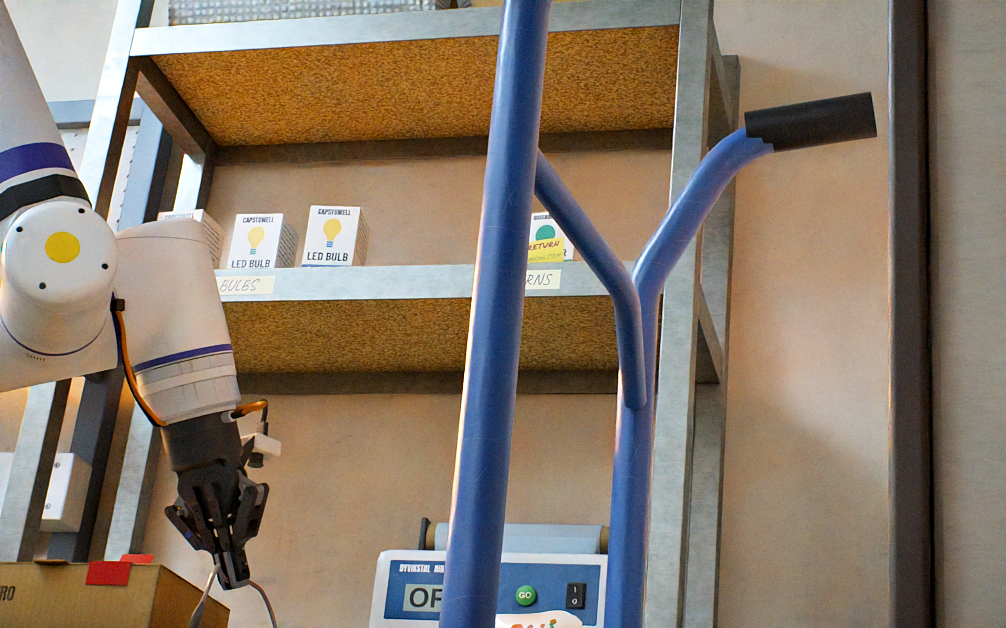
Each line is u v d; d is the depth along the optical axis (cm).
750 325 220.7
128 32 226.0
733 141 119.7
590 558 185.0
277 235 216.3
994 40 62.6
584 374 220.6
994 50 62.4
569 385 220.5
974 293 58.5
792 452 211.9
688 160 197.2
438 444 223.9
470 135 240.9
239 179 250.3
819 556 205.4
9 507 198.5
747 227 227.0
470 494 74.6
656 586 176.0
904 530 54.2
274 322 216.1
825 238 223.6
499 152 82.1
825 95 233.0
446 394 226.8
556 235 203.5
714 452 208.5
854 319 217.7
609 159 236.7
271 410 232.1
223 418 168.5
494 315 78.3
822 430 212.2
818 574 204.4
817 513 207.7
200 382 167.2
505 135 82.4
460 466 75.6
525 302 203.4
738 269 224.6
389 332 215.5
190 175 245.8
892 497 54.9
